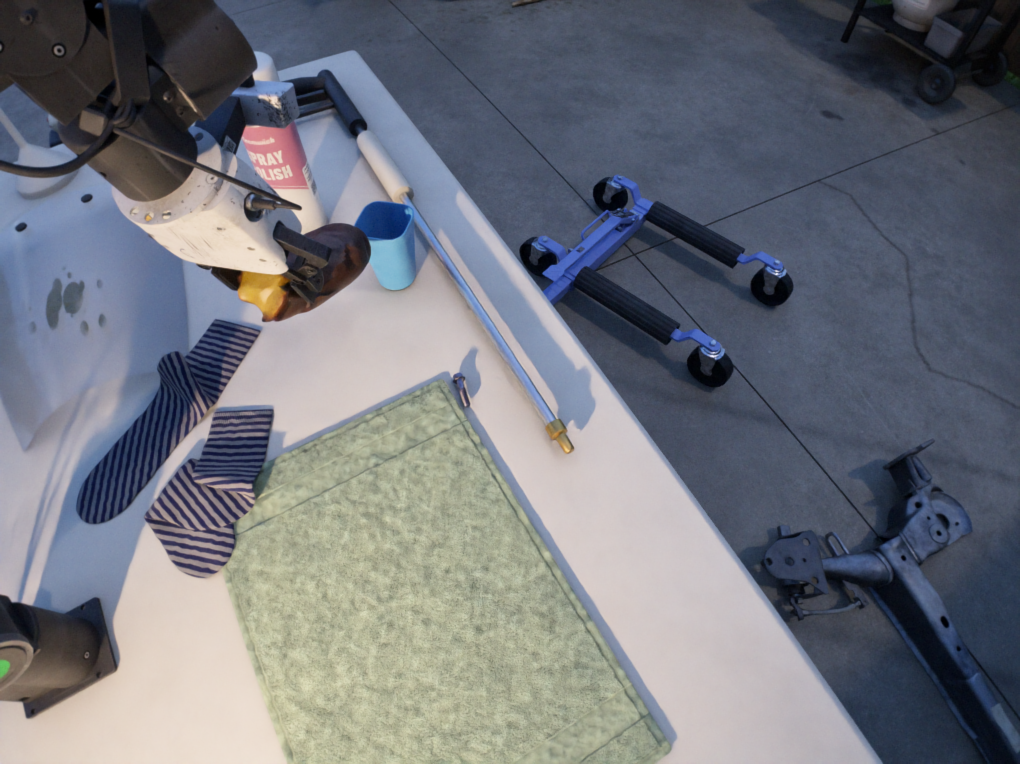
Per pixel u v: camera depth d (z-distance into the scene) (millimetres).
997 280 1702
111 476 554
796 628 1144
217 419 591
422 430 582
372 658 463
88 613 477
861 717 1044
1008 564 1200
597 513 537
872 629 1137
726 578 502
